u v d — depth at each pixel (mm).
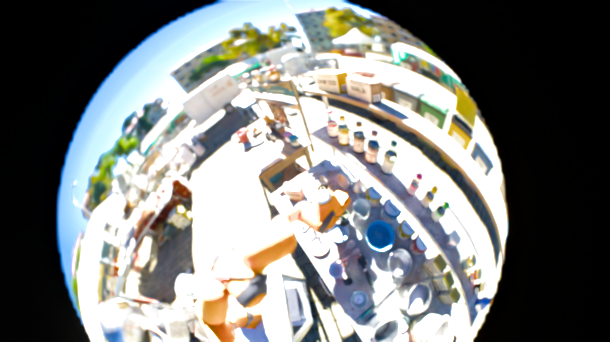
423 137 234
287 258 1687
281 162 1352
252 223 2091
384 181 524
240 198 2412
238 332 736
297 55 2617
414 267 549
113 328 424
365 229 756
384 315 485
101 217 3218
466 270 211
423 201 391
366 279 644
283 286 798
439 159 1319
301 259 1622
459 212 948
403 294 470
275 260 403
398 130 1854
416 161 1507
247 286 344
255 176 2518
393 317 491
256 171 1343
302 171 1799
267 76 809
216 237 2247
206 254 2178
